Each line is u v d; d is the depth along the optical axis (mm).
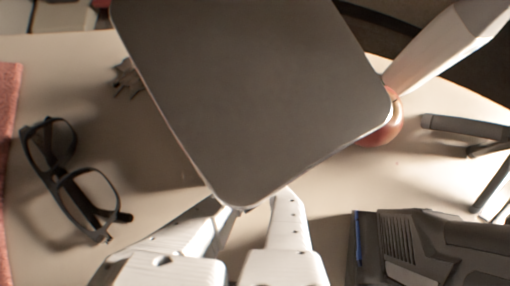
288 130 60
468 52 157
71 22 409
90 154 124
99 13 497
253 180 57
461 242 119
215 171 52
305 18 54
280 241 69
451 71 1434
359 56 65
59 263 114
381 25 1174
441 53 157
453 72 1443
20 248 92
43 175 88
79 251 125
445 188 292
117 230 144
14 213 88
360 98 68
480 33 127
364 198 246
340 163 232
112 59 119
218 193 54
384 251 188
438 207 289
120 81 126
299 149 62
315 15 56
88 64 108
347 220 240
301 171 63
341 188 235
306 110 61
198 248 63
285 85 57
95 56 110
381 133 194
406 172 266
